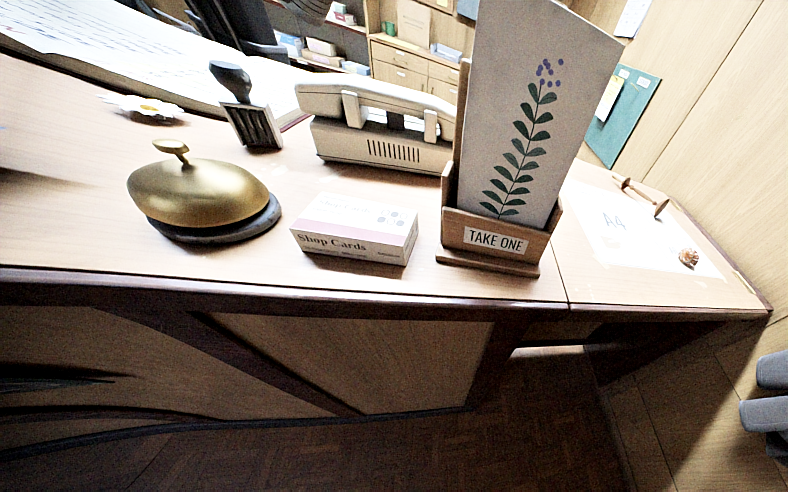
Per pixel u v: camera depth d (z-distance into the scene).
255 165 0.218
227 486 0.529
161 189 0.126
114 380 0.276
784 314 0.527
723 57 0.679
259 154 0.230
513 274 0.266
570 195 0.474
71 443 0.451
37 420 0.320
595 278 0.322
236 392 0.389
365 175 0.277
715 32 0.703
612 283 0.330
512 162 0.192
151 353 0.239
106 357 0.229
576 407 1.128
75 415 0.332
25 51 0.189
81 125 0.169
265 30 0.534
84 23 0.226
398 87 0.260
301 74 0.358
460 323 0.322
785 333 0.524
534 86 0.150
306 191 0.225
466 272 0.241
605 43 0.134
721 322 0.641
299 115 0.297
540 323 0.942
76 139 0.161
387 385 0.492
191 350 0.249
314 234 0.171
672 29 0.878
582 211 0.446
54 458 0.473
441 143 0.304
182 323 0.196
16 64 0.184
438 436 0.842
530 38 0.129
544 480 0.875
